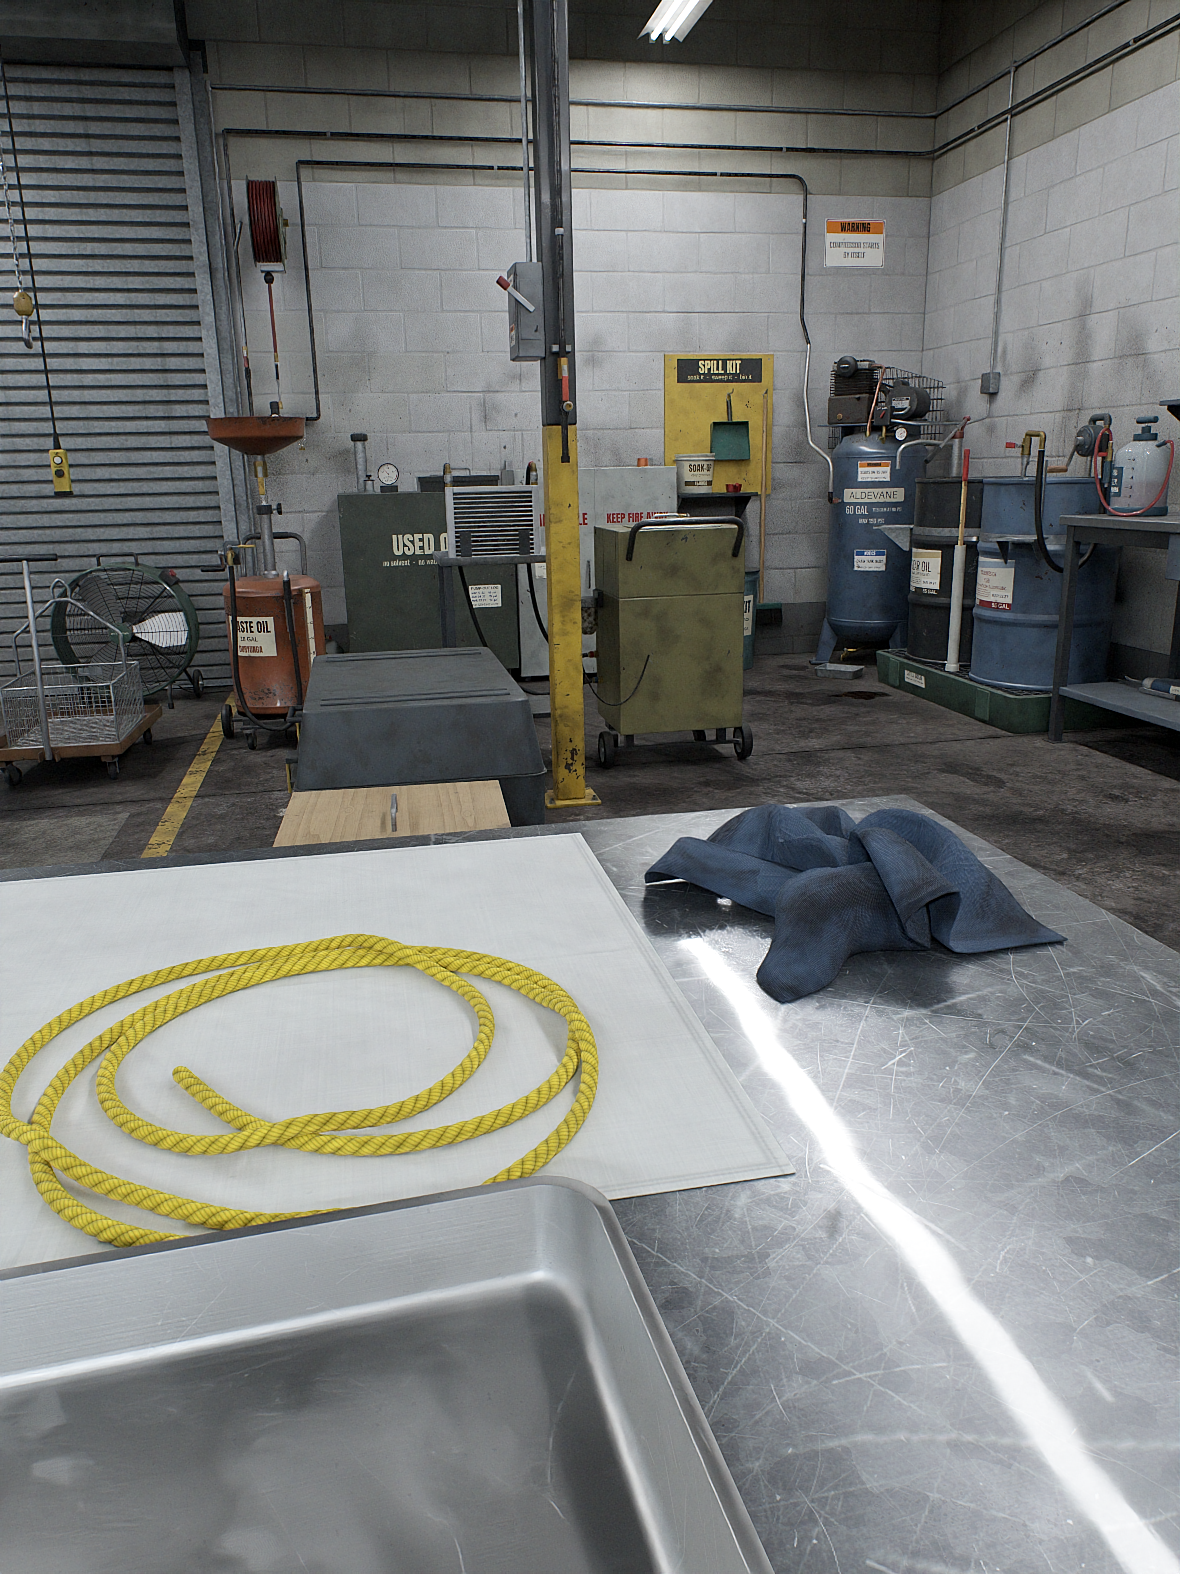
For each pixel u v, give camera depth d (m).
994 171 5.651
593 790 4.006
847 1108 0.457
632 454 6.306
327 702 2.679
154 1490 0.290
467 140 5.676
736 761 4.355
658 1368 0.286
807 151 6.015
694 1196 0.404
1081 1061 0.489
